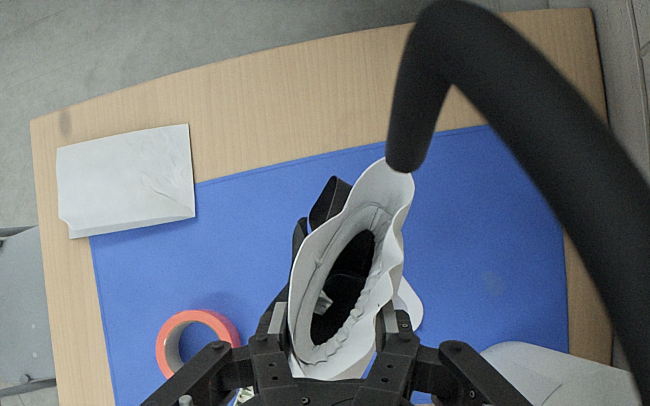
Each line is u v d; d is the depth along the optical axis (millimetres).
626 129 351
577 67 376
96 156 602
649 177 328
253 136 544
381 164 190
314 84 500
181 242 611
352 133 497
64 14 1336
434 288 496
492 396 132
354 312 227
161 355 605
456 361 150
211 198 582
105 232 652
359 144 496
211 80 547
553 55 383
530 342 463
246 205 565
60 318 720
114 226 642
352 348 208
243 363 192
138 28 1254
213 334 621
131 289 657
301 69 501
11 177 1552
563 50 377
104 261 665
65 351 729
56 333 729
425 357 165
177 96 570
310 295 233
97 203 608
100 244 661
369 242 350
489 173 444
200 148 574
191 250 608
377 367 149
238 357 193
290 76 508
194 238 603
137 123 601
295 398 141
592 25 356
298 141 524
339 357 213
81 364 721
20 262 1068
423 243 491
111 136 600
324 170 518
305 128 517
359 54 470
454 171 459
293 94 512
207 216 589
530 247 442
